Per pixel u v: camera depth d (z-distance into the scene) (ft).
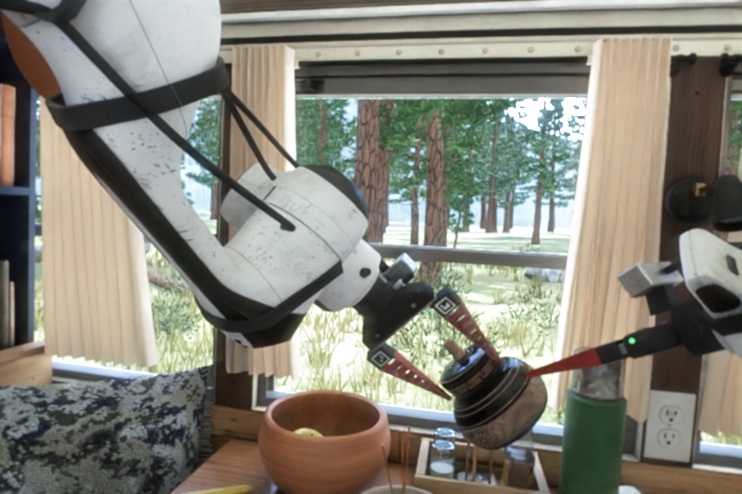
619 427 2.119
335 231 1.391
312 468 2.214
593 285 2.488
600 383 2.119
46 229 3.152
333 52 2.858
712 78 2.445
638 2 2.407
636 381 2.510
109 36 0.829
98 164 0.951
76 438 2.625
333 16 2.763
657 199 2.355
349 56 2.839
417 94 2.866
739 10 2.391
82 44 0.785
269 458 2.315
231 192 1.611
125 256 3.095
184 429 2.945
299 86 3.020
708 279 1.240
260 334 1.318
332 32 2.830
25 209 3.285
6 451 2.491
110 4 0.801
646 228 2.464
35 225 3.539
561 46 2.595
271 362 2.963
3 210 3.325
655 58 2.323
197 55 0.940
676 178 2.501
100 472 2.676
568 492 2.198
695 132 2.473
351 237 1.443
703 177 2.475
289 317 1.353
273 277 1.313
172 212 1.069
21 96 3.252
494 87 2.765
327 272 1.408
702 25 2.438
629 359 2.494
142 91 0.903
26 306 3.320
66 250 3.152
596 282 2.520
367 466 2.299
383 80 2.896
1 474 2.470
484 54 2.680
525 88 2.730
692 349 1.436
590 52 2.566
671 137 2.498
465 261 2.903
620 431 2.125
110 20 0.815
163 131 0.919
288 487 2.283
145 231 1.111
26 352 3.146
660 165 2.337
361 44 2.809
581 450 2.150
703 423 2.469
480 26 2.656
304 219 1.358
